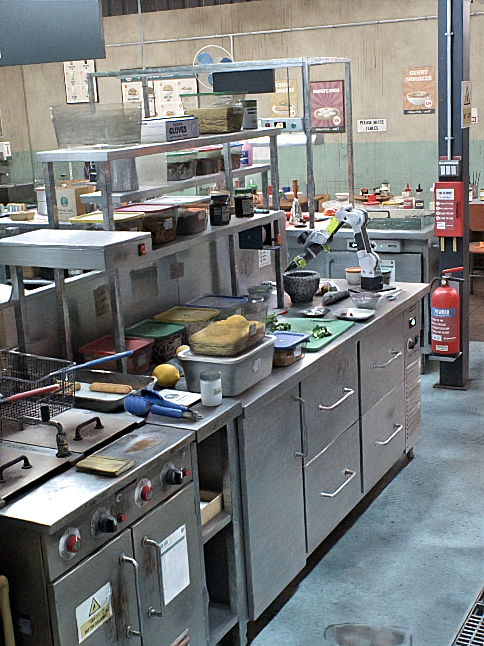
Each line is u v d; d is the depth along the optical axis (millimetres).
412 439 4354
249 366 2931
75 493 2158
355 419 3667
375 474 3913
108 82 10270
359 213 4099
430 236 5502
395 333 4014
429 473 4310
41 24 6796
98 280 3307
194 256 3863
